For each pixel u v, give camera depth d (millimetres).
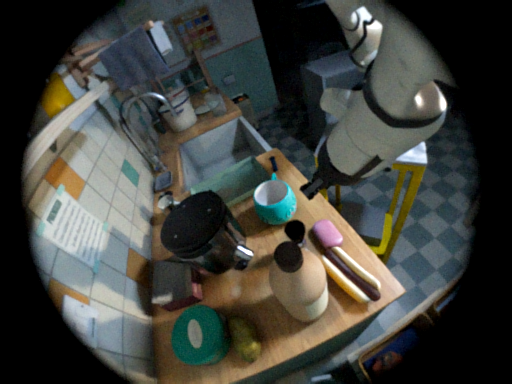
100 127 727
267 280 503
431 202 1365
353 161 201
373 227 1153
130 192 747
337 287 440
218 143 1390
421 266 1116
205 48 2280
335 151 218
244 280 522
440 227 1223
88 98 369
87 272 400
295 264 261
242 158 1390
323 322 401
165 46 887
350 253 483
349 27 345
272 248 561
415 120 119
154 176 1045
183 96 1321
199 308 442
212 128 1327
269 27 4954
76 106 318
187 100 1303
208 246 391
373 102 133
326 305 389
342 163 218
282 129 2695
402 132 137
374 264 446
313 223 574
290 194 544
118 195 661
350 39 416
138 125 1158
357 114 166
